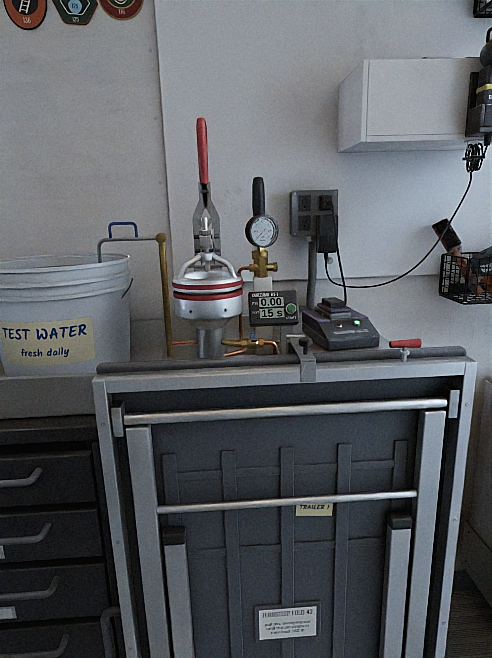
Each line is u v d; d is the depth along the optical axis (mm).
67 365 898
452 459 772
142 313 1250
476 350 1341
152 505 749
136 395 730
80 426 799
